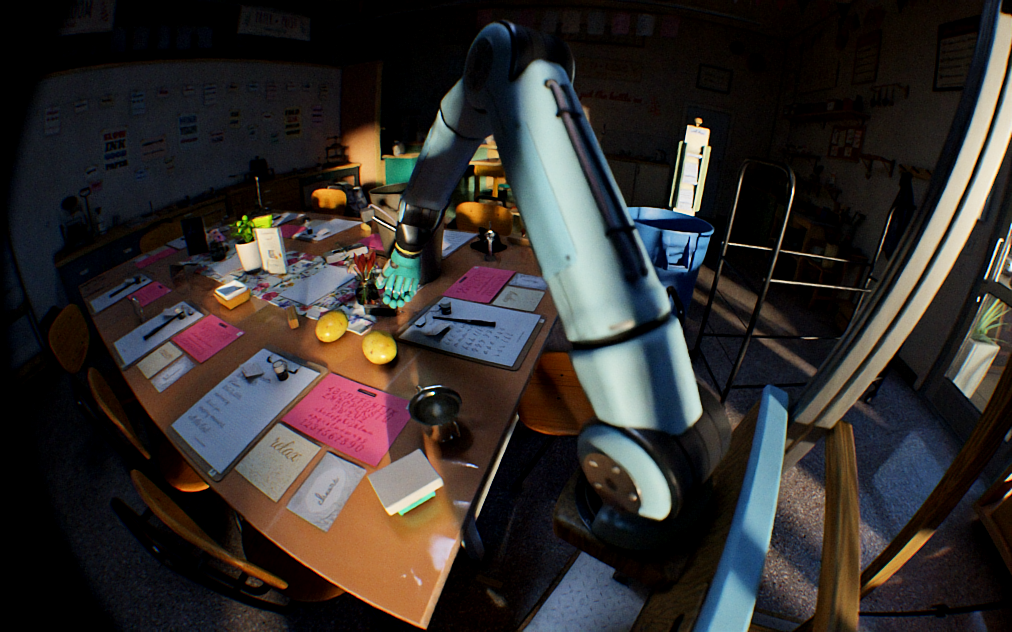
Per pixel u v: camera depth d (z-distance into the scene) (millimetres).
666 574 264
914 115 2054
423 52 5433
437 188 490
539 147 274
